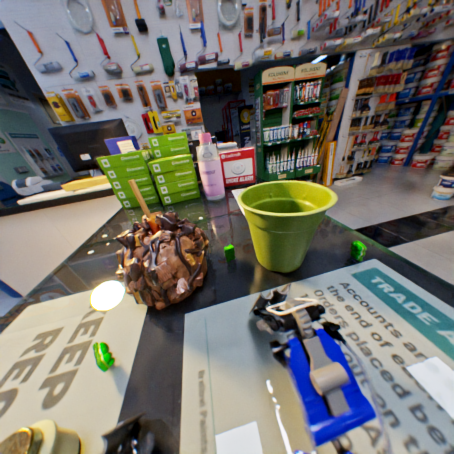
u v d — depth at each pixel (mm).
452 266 1241
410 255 1389
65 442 98
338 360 82
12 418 136
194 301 211
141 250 177
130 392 140
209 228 376
